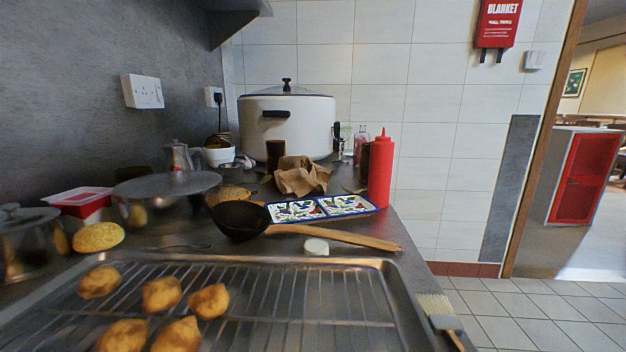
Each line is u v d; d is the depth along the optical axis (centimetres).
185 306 30.9
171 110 87.2
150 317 26.3
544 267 178.8
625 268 178.6
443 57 132.2
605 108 536.8
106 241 42.0
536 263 183.6
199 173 61.8
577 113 599.1
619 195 327.1
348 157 121.4
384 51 133.4
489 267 166.1
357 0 127.5
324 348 25.7
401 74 136.1
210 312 25.2
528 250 200.2
